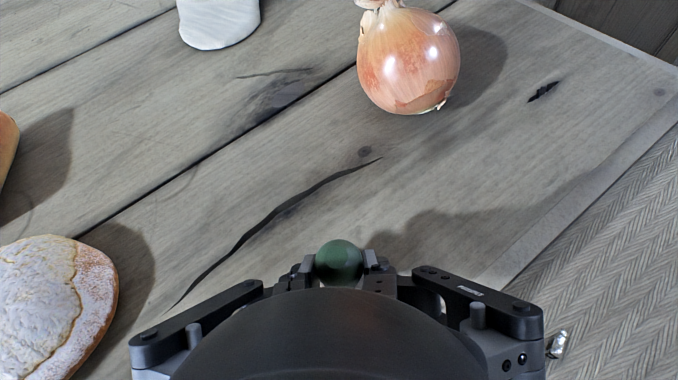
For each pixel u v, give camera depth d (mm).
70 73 387
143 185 294
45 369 202
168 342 110
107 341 229
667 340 973
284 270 241
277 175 283
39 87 380
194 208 276
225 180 286
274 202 270
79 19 445
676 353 955
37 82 385
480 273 225
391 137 290
